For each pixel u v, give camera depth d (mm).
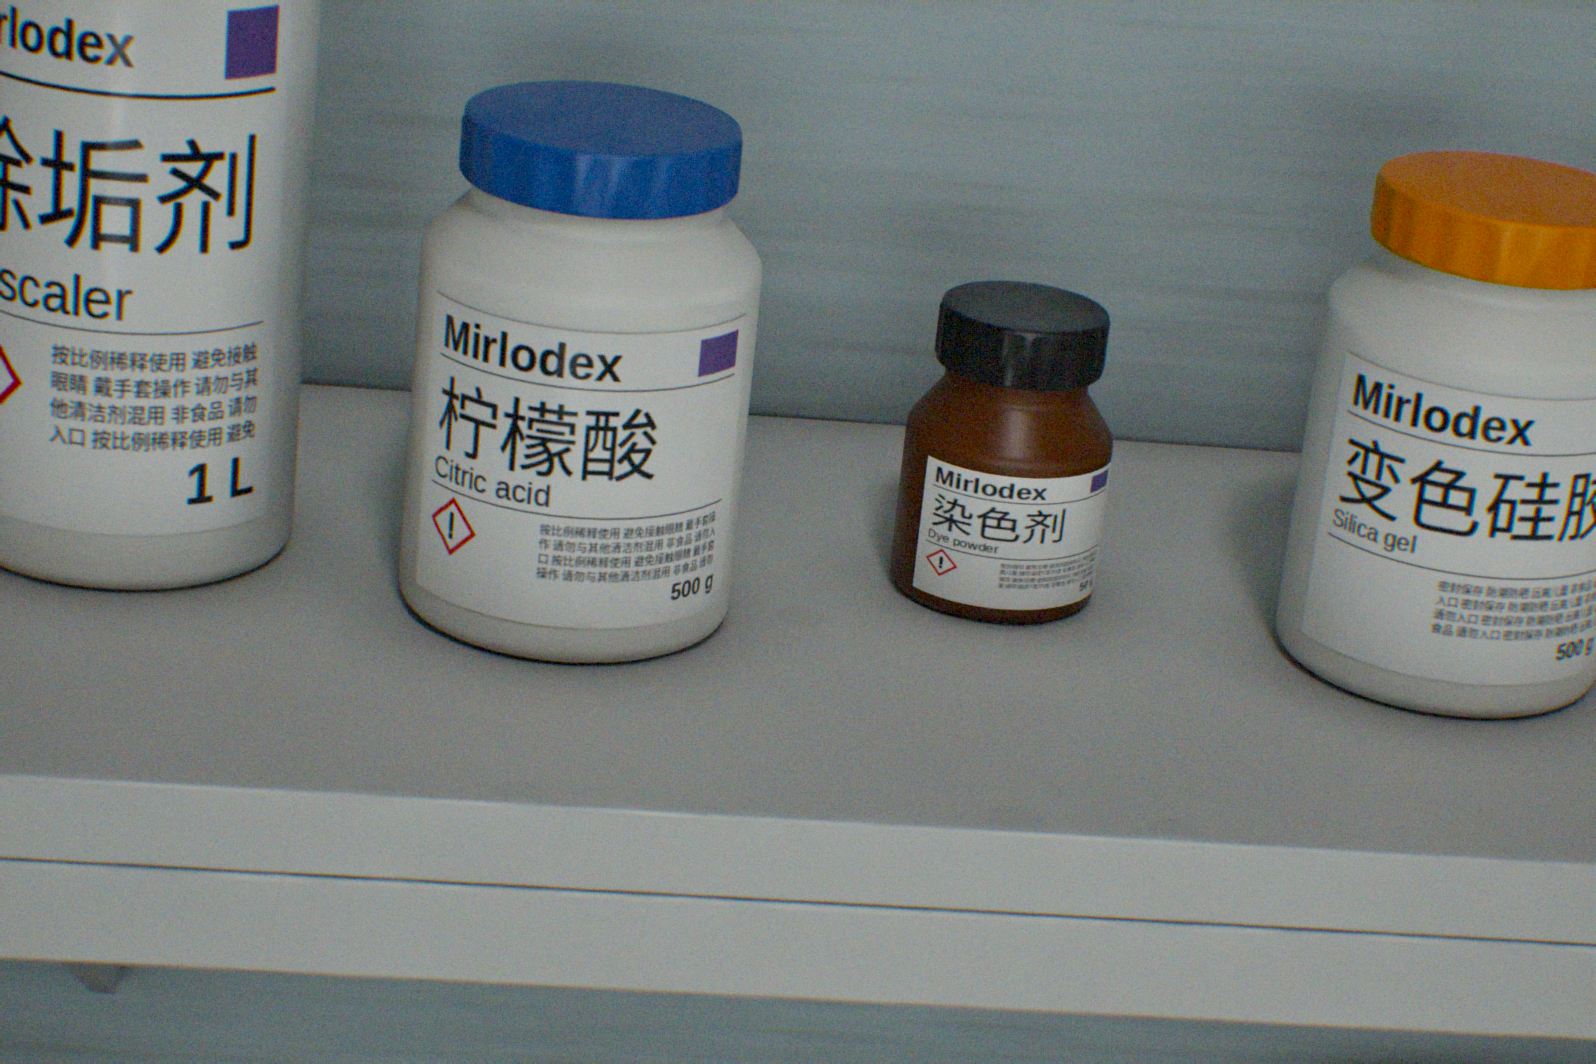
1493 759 926
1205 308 1113
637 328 890
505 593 914
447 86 1070
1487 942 832
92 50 882
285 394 947
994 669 947
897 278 1102
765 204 1090
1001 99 1084
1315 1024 836
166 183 896
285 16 901
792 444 1090
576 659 920
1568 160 1105
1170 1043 1205
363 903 806
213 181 901
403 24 1062
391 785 848
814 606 975
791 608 972
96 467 920
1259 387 1124
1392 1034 1211
